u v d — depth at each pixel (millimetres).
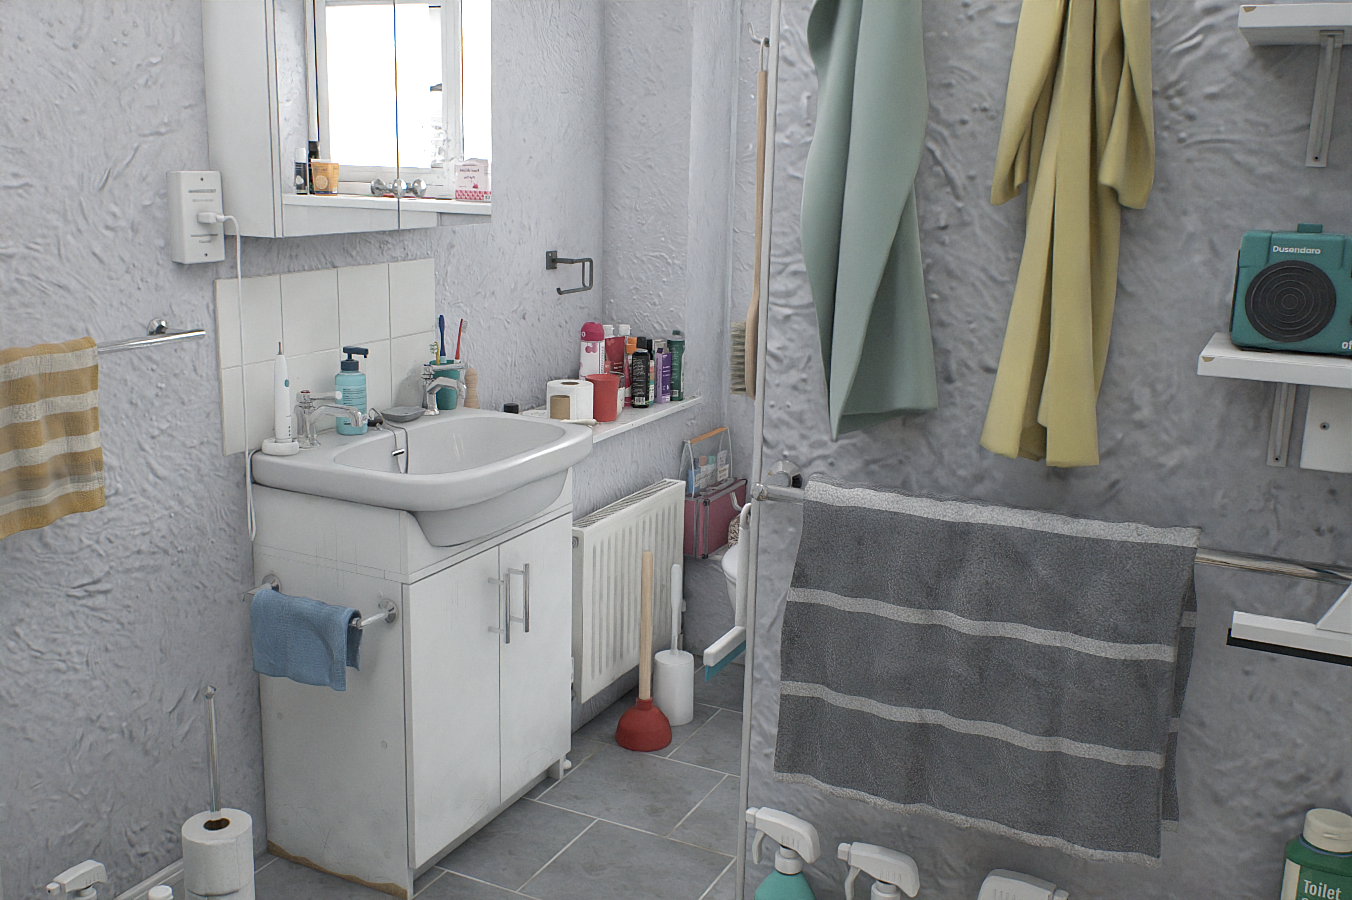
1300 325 1123
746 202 3410
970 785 1389
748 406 3519
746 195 3406
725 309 3485
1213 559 1246
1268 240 1125
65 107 1880
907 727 1401
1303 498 1275
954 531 1343
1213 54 1237
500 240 2920
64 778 2022
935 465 1437
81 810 2059
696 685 3284
